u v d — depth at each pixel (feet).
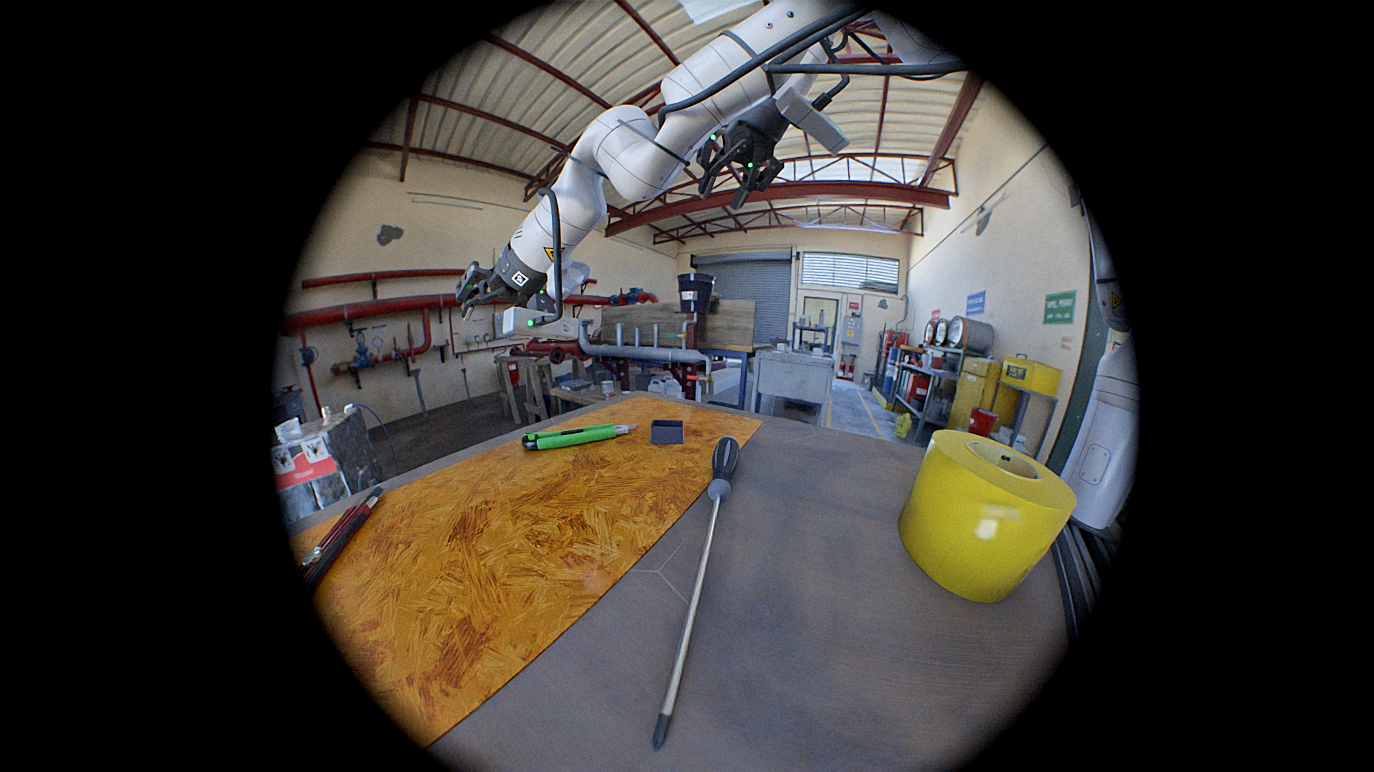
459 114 2.935
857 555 0.558
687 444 1.193
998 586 0.281
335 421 0.641
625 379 6.219
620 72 3.800
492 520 0.576
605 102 5.077
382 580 0.247
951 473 0.433
